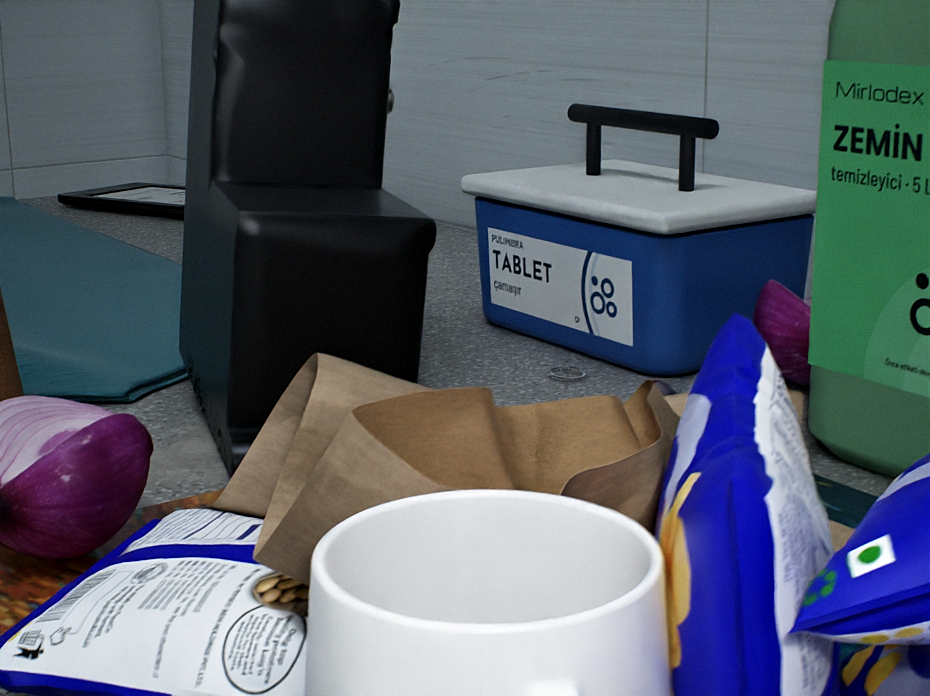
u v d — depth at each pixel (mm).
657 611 298
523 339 889
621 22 1060
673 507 317
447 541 350
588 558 342
